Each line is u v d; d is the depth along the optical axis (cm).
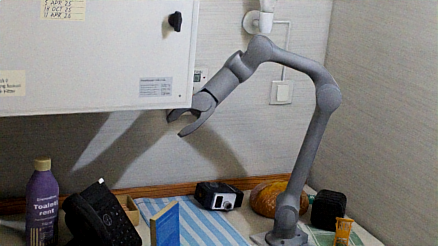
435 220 190.3
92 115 209.5
